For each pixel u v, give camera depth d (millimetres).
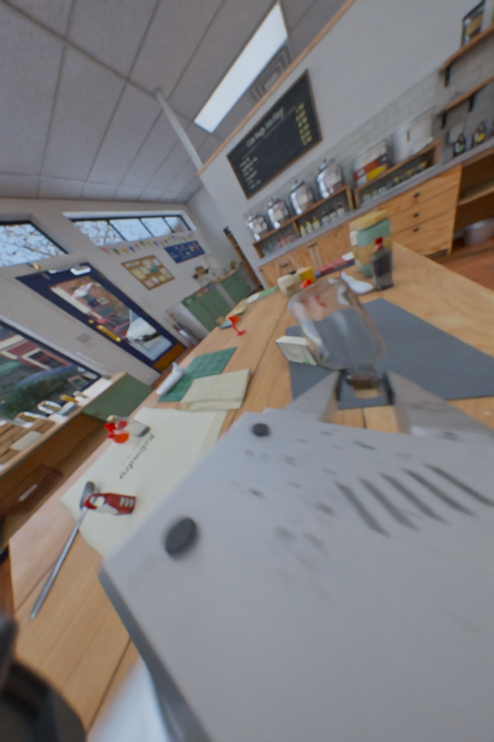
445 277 396
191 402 464
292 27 1930
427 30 1249
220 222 4524
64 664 177
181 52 1621
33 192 2091
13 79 1259
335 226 1844
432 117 1397
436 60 1318
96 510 249
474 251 1652
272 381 384
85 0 1123
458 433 51
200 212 4467
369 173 1644
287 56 2209
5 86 1268
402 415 76
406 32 1272
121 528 267
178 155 2782
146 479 324
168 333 3303
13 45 1135
